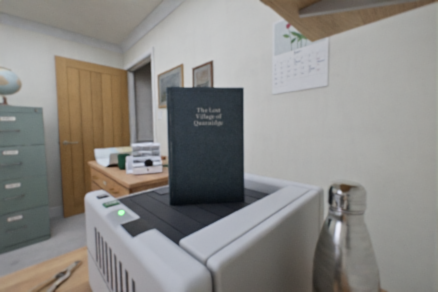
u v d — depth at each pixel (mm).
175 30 1884
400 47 754
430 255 722
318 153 990
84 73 2469
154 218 335
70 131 2381
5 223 1697
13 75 1827
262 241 223
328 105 946
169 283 158
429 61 701
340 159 920
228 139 393
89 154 2534
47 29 2298
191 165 389
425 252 731
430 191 714
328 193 236
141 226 243
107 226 270
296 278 300
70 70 2364
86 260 476
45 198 1878
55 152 2414
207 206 383
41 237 1869
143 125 3192
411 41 731
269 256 236
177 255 187
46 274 431
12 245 1736
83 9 1986
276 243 249
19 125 1739
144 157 1325
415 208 745
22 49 2184
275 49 1129
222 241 209
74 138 2412
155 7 1970
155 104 2252
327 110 950
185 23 1760
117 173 1257
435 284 678
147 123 3239
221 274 174
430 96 703
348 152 895
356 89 862
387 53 782
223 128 391
